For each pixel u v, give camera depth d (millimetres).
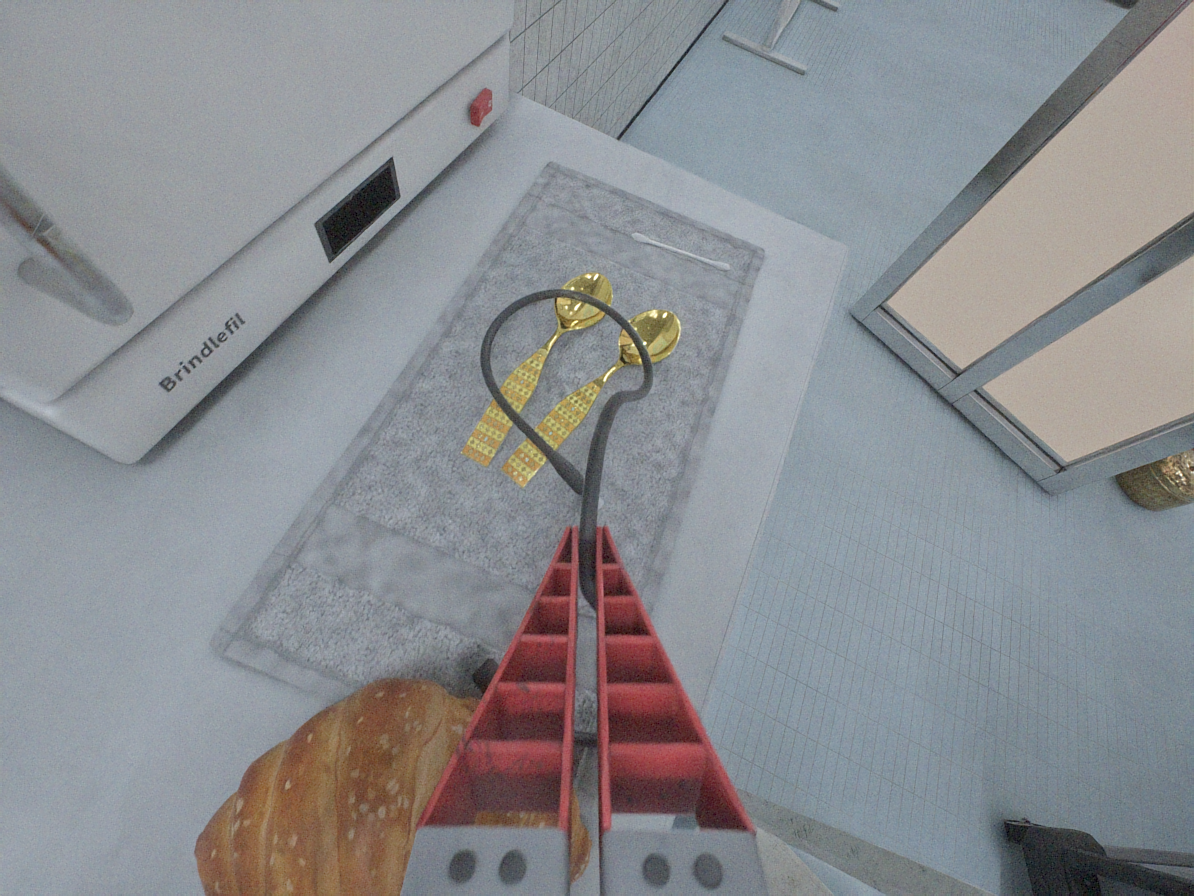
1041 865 942
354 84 243
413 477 262
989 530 1387
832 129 2149
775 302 365
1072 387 1316
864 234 1870
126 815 191
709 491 290
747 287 361
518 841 87
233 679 215
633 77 1697
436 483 262
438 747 175
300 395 276
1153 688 1260
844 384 1535
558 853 86
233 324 248
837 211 1905
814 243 401
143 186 179
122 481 242
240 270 238
